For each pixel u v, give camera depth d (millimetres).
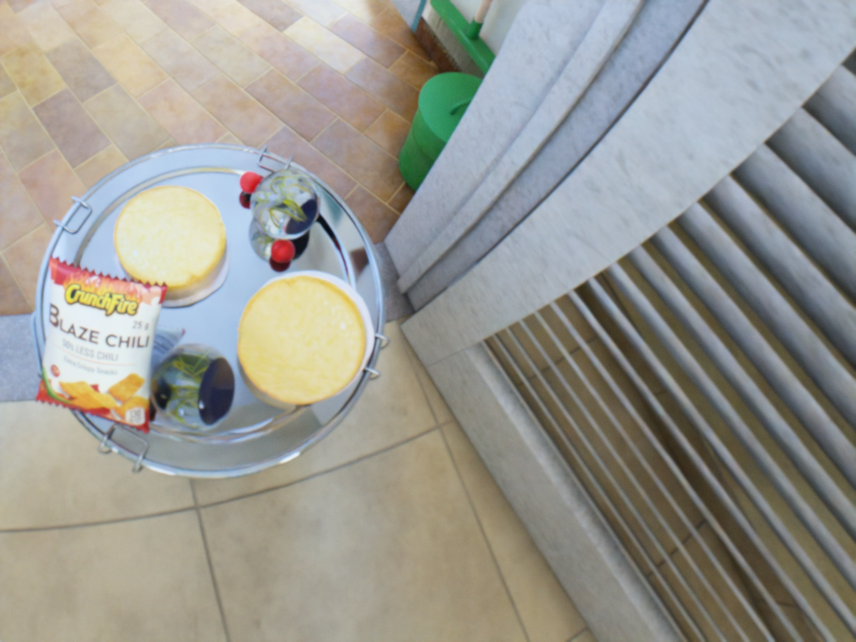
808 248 174
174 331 400
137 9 1313
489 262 456
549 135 411
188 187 488
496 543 397
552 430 521
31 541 382
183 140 985
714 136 222
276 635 318
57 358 318
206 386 305
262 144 991
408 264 728
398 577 375
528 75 442
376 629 320
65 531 403
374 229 841
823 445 135
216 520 442
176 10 1320
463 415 534
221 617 335
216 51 1204
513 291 422
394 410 577
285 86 1125
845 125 153
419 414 569
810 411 142
